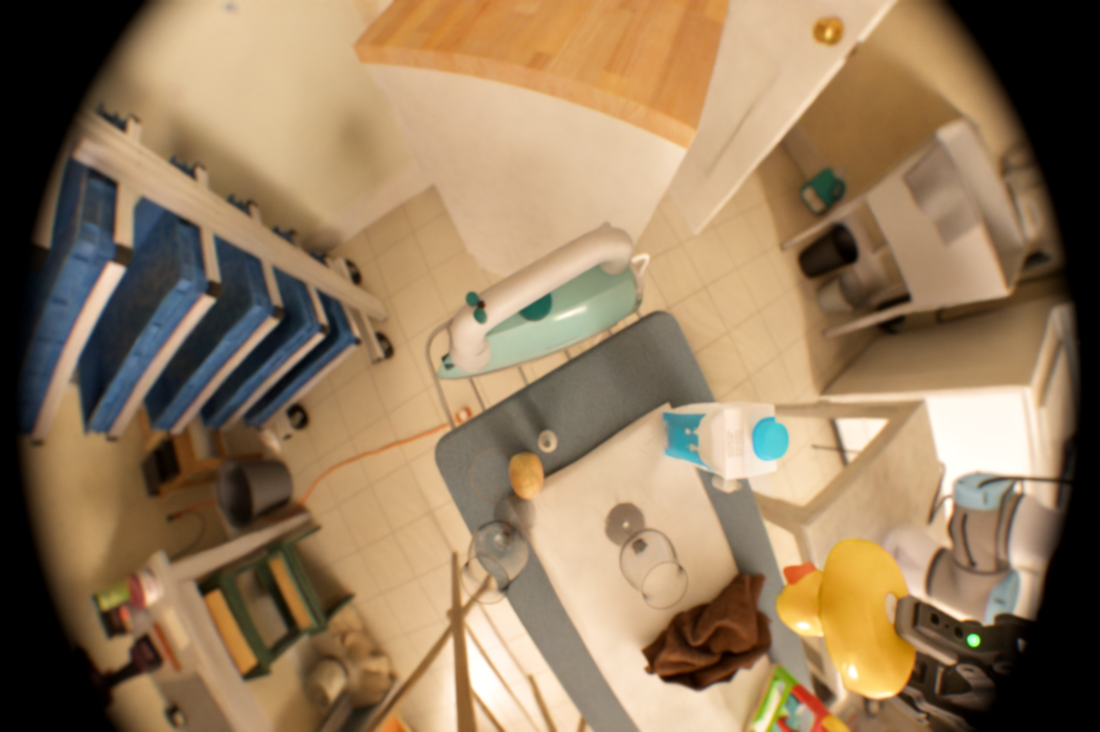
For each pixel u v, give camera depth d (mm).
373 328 1263
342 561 1197
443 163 645
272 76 533
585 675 341
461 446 361
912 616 82
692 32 352
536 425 362
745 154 803
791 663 337
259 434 1193
